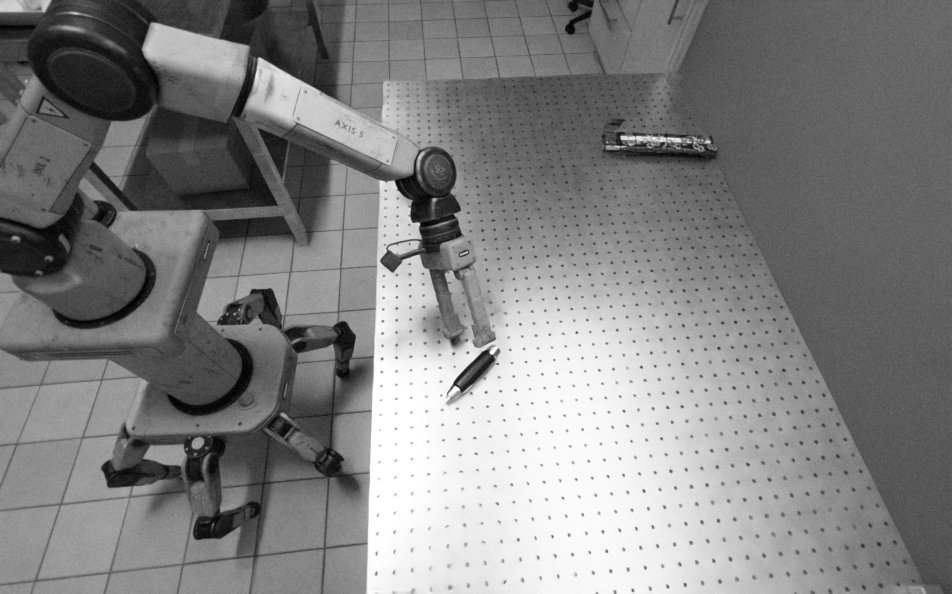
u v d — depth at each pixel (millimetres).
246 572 1299
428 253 724
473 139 1105
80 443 1469
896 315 670
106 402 1536
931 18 598
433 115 1146
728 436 755
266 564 1310
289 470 1440
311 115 551
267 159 1490
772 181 904
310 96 548
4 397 1537
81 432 1485
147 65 462
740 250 952
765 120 913
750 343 843
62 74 440
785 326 863
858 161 715
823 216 788
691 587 646
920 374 641
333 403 1554
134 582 1281
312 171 2100
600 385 795
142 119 2252
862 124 705
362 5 2825
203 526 1113
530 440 744
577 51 2629
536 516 687
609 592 640
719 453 741
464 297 879
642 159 1083
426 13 2796
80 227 713
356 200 2017
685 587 645
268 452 1468
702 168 1072
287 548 1331
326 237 1909
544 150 1091
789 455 741
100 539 1332
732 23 995
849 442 754
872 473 725
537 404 775
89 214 836
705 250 950
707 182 1049
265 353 1191
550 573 650
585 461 729
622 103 1187
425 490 702
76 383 1567
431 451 732
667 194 1028
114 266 737
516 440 744
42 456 1445
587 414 768
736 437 754
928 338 627
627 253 941
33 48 420
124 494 1394
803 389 799
